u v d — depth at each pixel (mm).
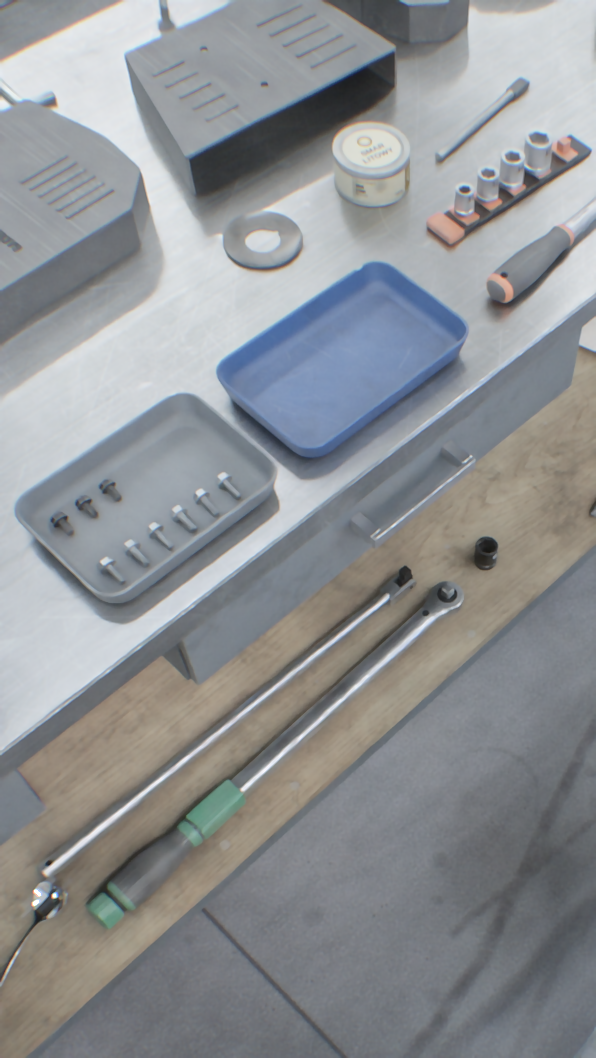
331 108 1082
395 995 1538
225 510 852
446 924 1588
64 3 1132
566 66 1133
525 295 982
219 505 854
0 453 869
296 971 1545
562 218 1030
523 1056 1511
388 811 1661
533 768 1708
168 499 854
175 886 1327
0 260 910
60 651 793
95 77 1082
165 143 1032
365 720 1442
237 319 948
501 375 954
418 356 936
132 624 806
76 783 1379
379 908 1593
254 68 1041
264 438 891
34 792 889
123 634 802
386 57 1084
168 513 848
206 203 1011
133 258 974
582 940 1589
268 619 993
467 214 1004
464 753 1712
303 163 1043
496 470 1642
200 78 1030
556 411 1701
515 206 1033
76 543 831
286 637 1491
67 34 1109
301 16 1082
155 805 1372
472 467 1029
